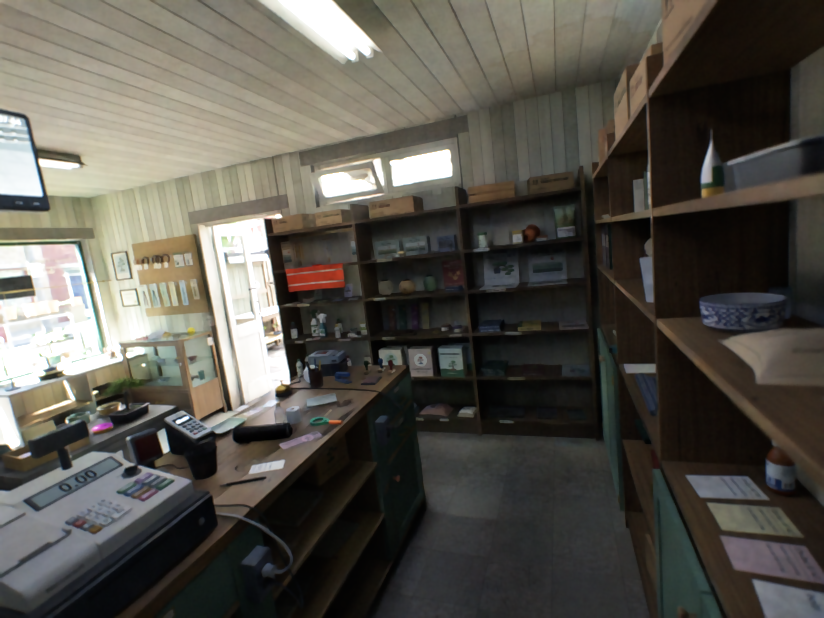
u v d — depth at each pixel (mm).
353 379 2298
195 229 4507
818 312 937
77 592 810
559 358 3450
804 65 928
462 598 1911
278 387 2163
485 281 3487
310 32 1769
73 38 1732
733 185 902
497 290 3209
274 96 2588
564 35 2236
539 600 1853
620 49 2506
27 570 803
